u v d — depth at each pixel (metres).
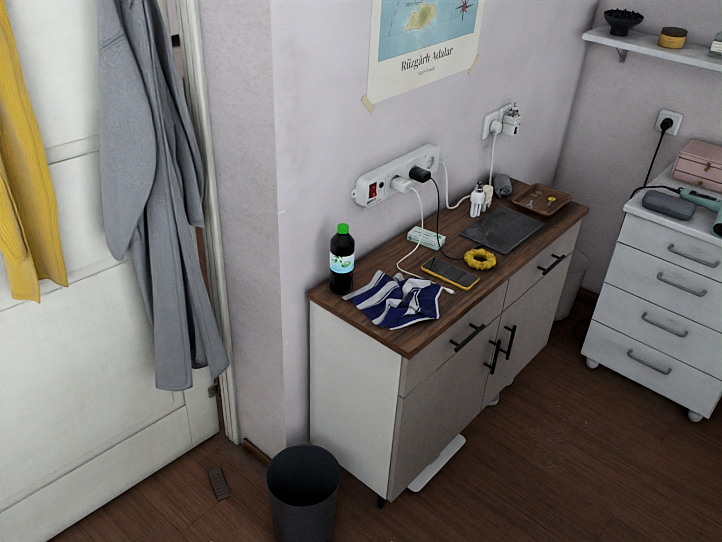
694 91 2.347
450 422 2.035
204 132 1.567
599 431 2.366
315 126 1.507
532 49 2.185
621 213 2.725
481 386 2.126
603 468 2.231
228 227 1.707
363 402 1.794
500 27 1.965
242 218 1.644
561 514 2.075
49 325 1.595
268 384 1.928
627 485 2.179
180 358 1.736
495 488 2.142
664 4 2.295
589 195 2.787
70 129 1.416
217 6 1.366
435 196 2.093
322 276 1.786
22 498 1.783
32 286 1.432
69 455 1.828
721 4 2.184
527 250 1.951
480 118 2.107
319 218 1.666
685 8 2.257
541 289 2.189
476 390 2.103
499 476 2.182
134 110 1.347
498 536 2.000
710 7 2.208
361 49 1.519
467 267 1.862
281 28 1.307
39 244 1.449
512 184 2.300
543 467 2.221
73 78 1.373
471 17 1.818
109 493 2.010
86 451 1.867
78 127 1.427
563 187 2.853
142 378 1.896
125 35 1.286
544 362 2.651
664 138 2.483
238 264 1.752
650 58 2.398
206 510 2.024
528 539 1.997
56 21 1.300
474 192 2.049
